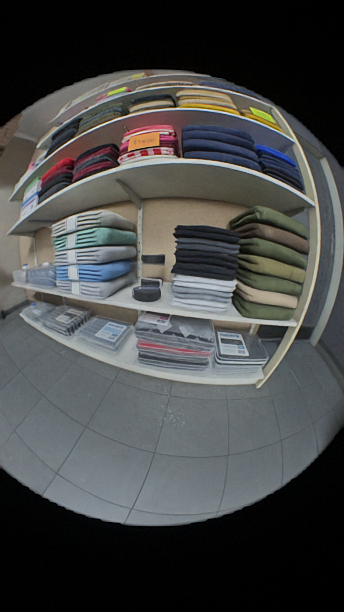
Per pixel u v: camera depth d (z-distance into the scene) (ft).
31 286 2.137
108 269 1.494
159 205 1.976
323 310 1.696
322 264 1.420
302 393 0.916
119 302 1.554
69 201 1.573
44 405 1.105
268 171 0.580
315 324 1.971
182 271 1.271
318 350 1.586
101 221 1.259
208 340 1.494
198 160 0.759
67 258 1.535
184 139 0.685
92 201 1.834
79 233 1.357
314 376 1.040
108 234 1.382
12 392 0.962
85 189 1.293
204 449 0.800
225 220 1.790
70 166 1.089
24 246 3.281
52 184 1.114
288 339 1.153
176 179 1.193
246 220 1.057
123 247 1.770
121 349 2.269
